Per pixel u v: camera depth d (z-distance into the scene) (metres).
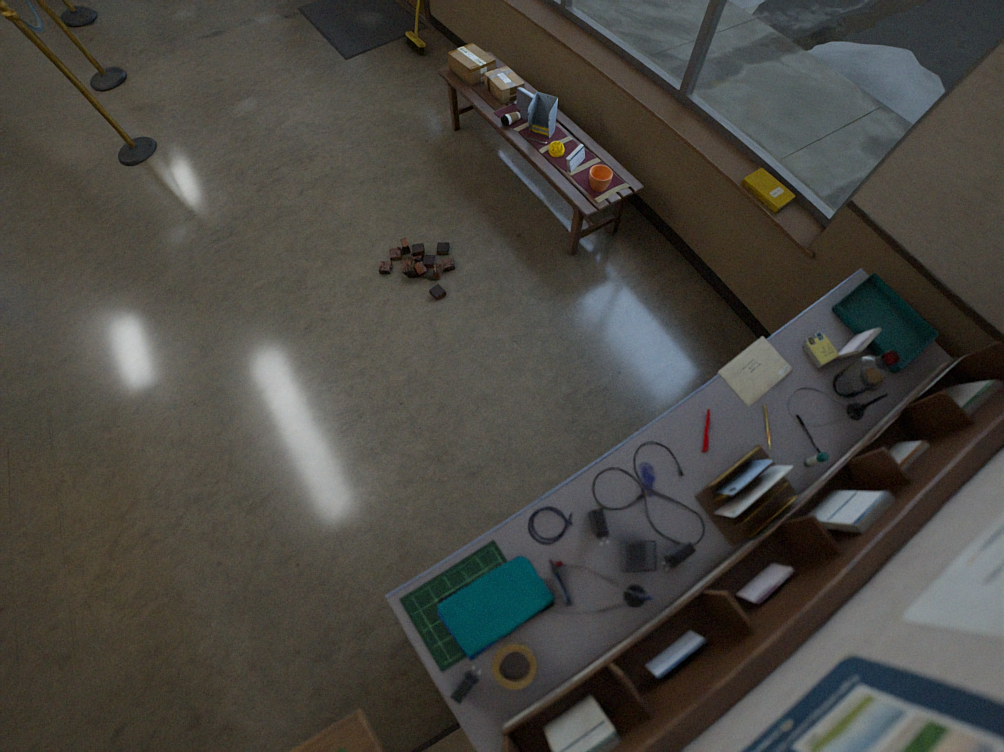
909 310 1.483
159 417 2.419
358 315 2.632
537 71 2.939
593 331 2.573
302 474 2.298
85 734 1.848
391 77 3.475
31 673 1.939
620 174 2.423
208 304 2.689
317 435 2.373
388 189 2.990
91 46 3.842
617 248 2.782
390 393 2.454
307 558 2.145
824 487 1.264
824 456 1.233
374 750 0.991
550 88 2.934
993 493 0.817
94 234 2.948
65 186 3.144
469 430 2.375
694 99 2.247
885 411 1.378
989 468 0.906
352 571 2.124
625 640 1.131
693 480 1.312
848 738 0.544
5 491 2.265
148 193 3.078
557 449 2.333
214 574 2.111
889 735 0.512
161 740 1.837
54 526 2.192
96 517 2.210
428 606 1.197
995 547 0.681
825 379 1.422
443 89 3.392
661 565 1.228
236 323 2.633
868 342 1.361
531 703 1.102
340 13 3.896
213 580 2.100
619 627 1.171
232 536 2.181
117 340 2.612
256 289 2.719
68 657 1.961
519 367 2.499
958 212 1.354
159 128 3.359
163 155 3.230
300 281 2.730
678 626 1.140
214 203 3.007
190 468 2.310
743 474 1.270
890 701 0.553
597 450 2.327
